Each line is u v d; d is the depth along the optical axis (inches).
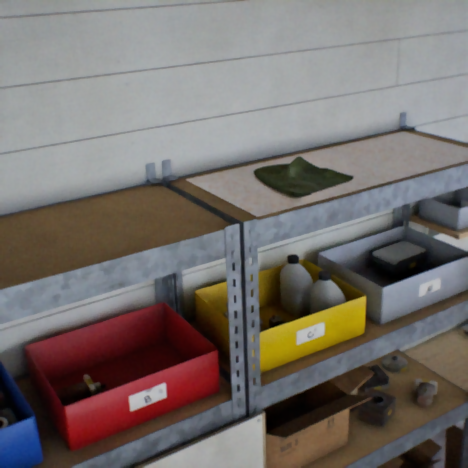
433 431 82.19
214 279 75.49
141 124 64.46
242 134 71.29
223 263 75.50
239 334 59.04
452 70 86.15
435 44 82.96
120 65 61.41
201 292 72.07
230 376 64.78
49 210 60.31
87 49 59.27
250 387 61.92
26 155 59.26
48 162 60.57
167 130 66.20
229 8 65.70
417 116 85.26
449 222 85.47
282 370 65.34
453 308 76.15
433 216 87.48
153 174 66.79
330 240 83.74
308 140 76.59
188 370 59.43
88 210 59.96
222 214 58.25
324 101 76.06
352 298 71.59
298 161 69.09
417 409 83.46
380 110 81.34
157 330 70.19
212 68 66.78
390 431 79.78
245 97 70.03
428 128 87.12
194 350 65.39
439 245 82.36
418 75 83.04
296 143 75.75
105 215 58.61
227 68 67.73
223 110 69.05
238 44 67.54
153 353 68.78
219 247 54.85
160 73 63.86
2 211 59.67
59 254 51.00
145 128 64.83
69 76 59.15
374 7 75.73
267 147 73.67
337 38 74.23
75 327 67.56
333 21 73.18
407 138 79.44
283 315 75.18
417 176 65.88
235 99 69.43
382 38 77.86
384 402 80.13
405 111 83.78
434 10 81.02
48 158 60.45
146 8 61.05
